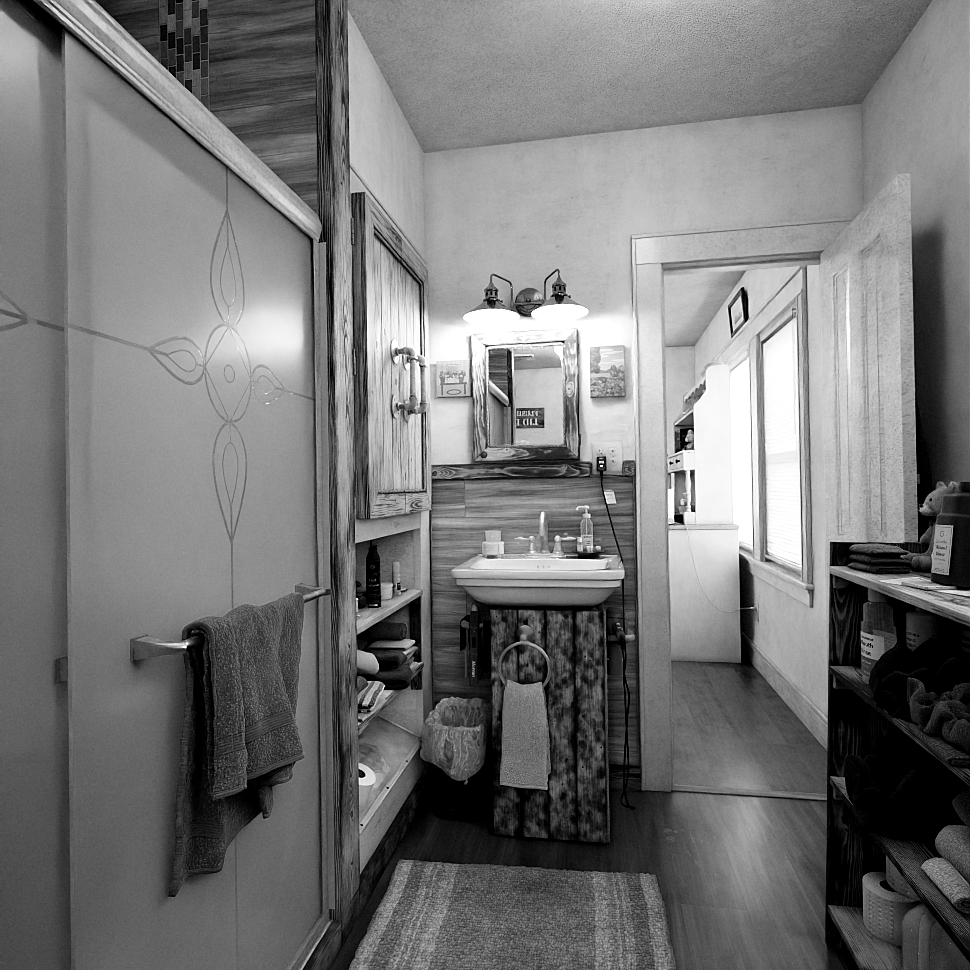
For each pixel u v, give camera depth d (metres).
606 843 2.052
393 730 2.396
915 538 1.705
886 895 1.450
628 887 1.801
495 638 2.103
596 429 2.457
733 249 2.356
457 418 2.555
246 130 1.653
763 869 1.901
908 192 1.713
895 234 1.731
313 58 1.620
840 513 2.183
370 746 2.223
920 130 1.884
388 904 1.743
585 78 2.127
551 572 2.014
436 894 1.793
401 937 1.617
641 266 2.415
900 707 1.222
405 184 2.326
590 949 1.571
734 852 1.991
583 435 2.466
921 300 1.895
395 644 2.297
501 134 2.458
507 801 2.093
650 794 2.371
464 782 2.194
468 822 2.194
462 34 1.911
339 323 1.649
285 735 1.132
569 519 2.463
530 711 2.004
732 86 2.183
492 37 1.926
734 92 2.217
